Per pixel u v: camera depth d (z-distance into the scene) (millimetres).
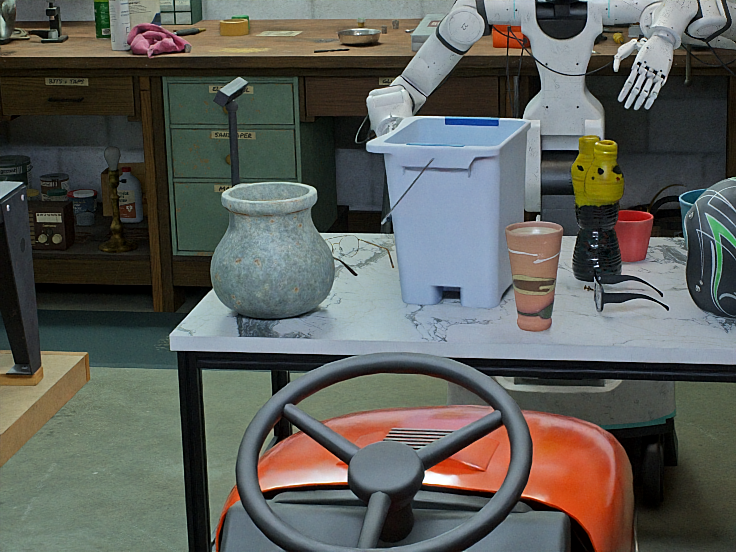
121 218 6816
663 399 4513
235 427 5264
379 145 3725
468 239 3750
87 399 5540
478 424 2253
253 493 2185
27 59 6141
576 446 2620
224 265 3716
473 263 3763
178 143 6230
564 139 4598
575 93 4514
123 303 6533
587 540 3175
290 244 3698
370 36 6114
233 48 6178
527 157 4575
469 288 3783
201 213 6281
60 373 2806
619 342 3539
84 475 4939
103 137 7120
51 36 6437
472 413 2822
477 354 3573
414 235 3783
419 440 2504
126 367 5823
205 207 6273
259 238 3695
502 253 3794
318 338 3623
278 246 3690
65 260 6417
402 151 3711
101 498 4778
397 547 2100
